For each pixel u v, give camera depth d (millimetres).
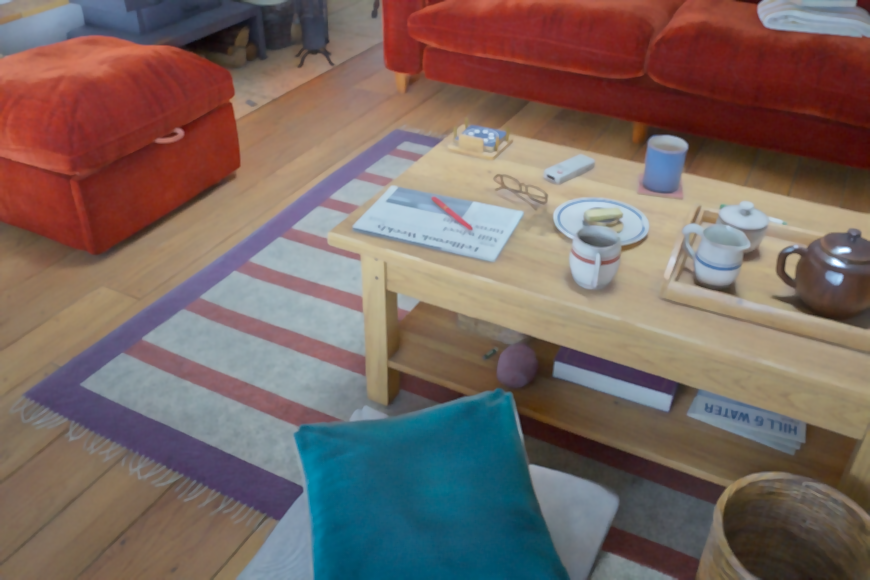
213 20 3367
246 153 2904
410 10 3153
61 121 2095
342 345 2002
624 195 1717
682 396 1674
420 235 1553
